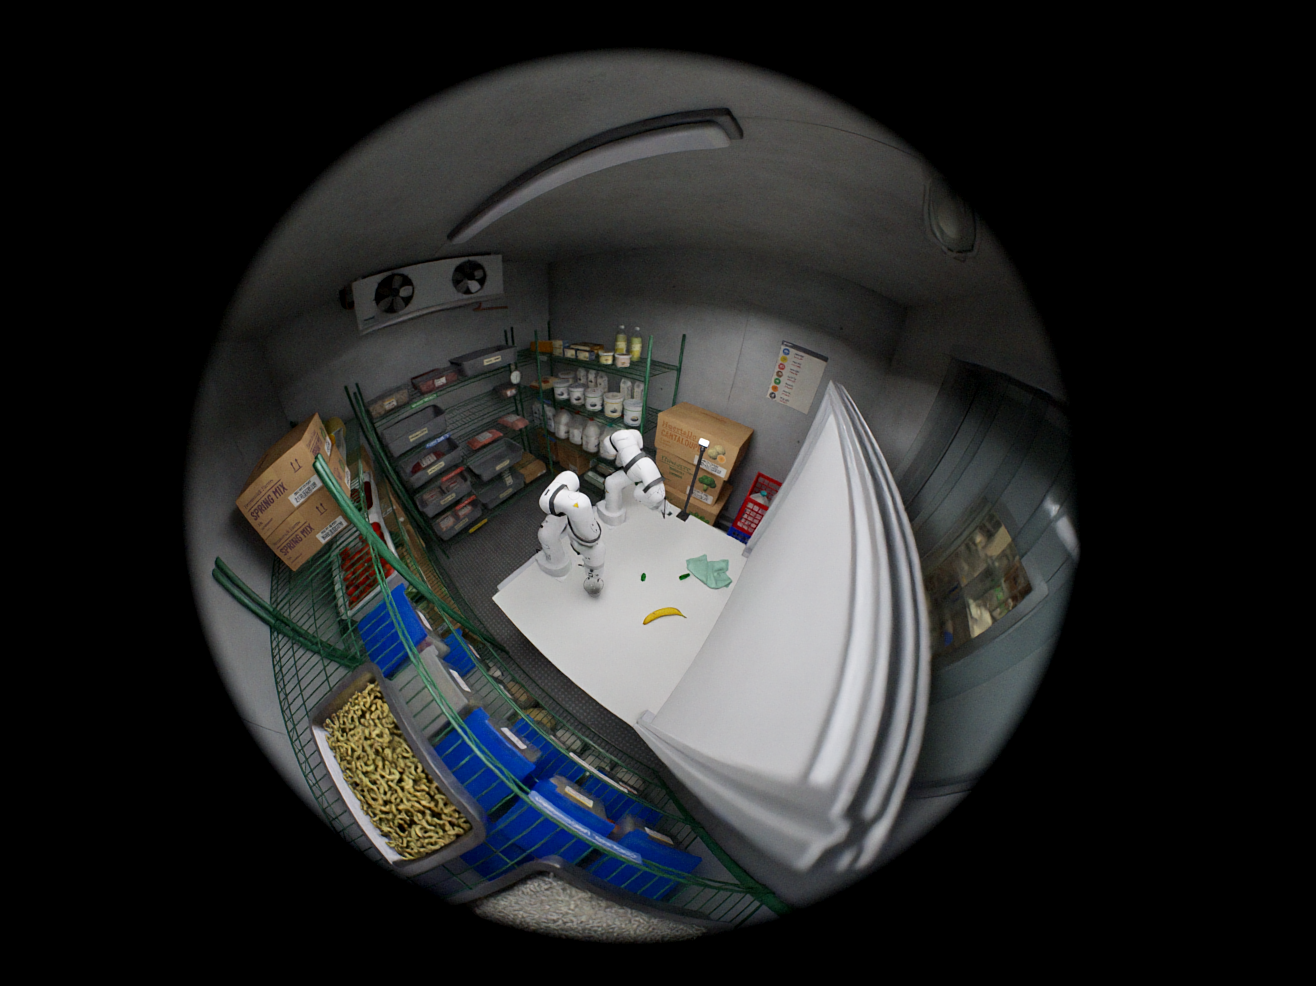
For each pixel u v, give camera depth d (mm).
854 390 1026
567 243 1086
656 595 1000
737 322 1248
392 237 312
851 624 107
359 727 118
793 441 1455
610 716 1153
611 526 1255
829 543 293
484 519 2016
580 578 1035
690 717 364
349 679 159
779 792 51
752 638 389
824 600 223
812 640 196
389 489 1302
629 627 891
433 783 115
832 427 556
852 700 69
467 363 1325
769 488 1755
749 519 1514
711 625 905
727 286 1135
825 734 63
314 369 611
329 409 834
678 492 1800
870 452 231
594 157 201
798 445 1445
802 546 416
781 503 932
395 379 1212
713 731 241
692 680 586
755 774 78
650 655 811
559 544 931
